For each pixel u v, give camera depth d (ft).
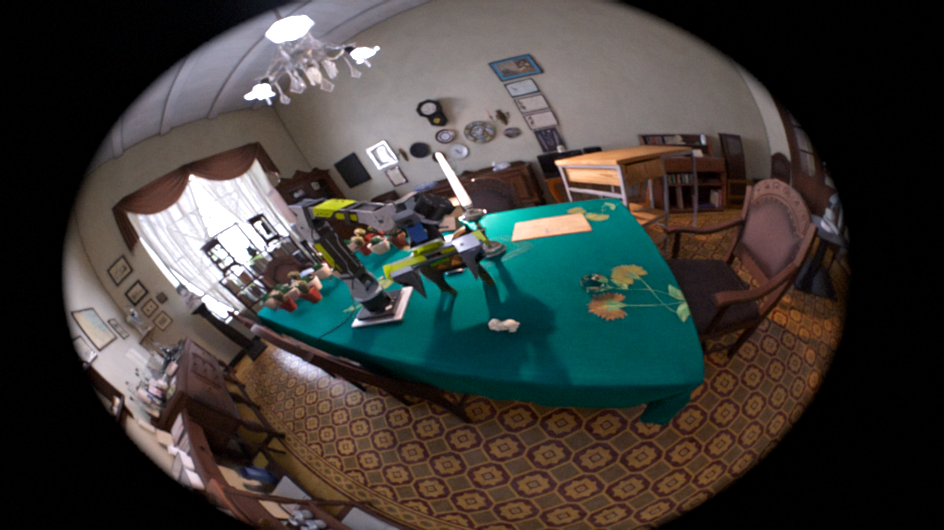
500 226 3.462
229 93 3.334
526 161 7.449
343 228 10.919
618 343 1.121
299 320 2.925
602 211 2.774
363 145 8.737
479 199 4.649
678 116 3.425
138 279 3.168
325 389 4.265
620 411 2.071
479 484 1.627
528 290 1.905
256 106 5.971
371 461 2.285
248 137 6.775
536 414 2.589
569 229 2.600
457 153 7.987
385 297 2.286
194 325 5.351
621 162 2.713
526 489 1.364
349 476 1.925
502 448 2.191
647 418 0.944
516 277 2.135
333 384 4.374
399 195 10.617
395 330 2.016
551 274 1.984
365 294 2.121
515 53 3.664
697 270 2.087
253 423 2.491
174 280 4.987
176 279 5.188
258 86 1.150
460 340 1.651
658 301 1.233
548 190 8.105
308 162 10.346
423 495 1.513
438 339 1.736
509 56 3.853
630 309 1.299
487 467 1.915
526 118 5.984
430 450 2.411
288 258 6.678
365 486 1.706
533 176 7.461
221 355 6.059
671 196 5.723
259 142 7.118
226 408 2.341
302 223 1.581
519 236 2.885
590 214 2.812
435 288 2.457
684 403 0.746
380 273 3.397
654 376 0.805
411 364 1.552
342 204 1.485
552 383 1.052
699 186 5.039
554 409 2.562
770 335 1.301
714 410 1.163
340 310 2.753
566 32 2.028
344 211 1.384
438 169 8.882
